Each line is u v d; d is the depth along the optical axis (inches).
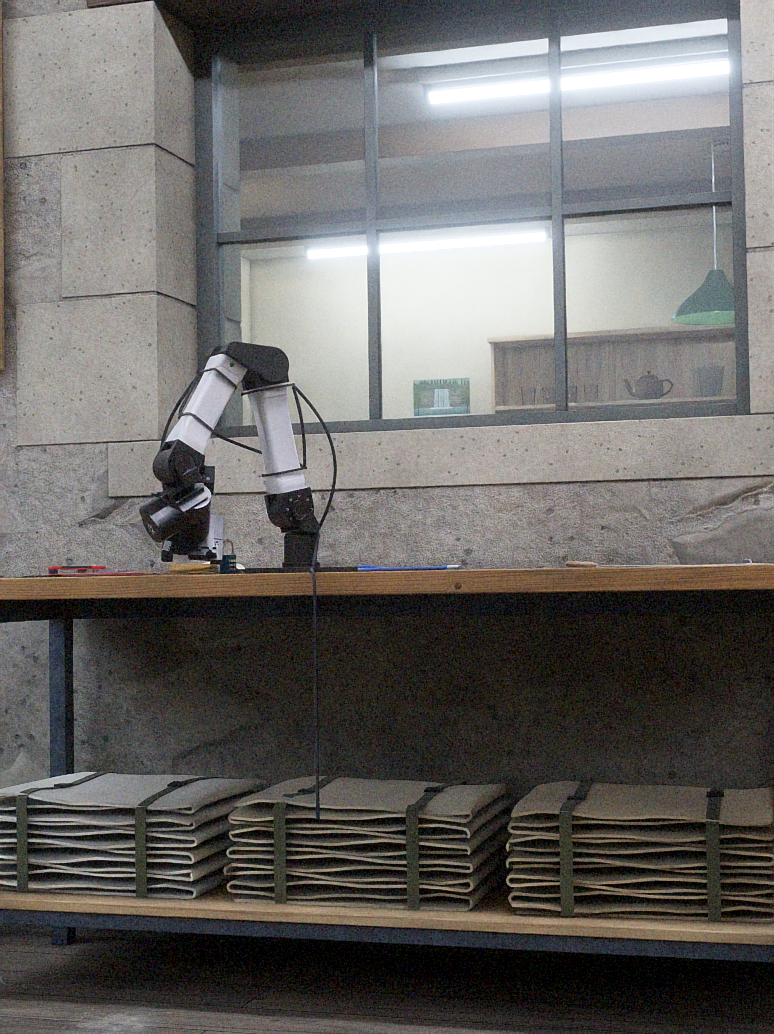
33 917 121.92
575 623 133.91
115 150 147.37
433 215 148.25
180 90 151.76
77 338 147.73
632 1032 112.00
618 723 132.63
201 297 153.90
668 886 112.33
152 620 144.83
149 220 146.04
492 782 135.49
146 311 145.84
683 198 141.76
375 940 114.21
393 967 131.85
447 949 136.13
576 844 113.64
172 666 144.13
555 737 134.09
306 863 119.79
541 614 131.05
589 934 109.52
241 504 142.74
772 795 118.53
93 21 148.29
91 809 123.66
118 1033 113.88
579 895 112.53
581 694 133.58
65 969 133.03
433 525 137.66
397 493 138.67
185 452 113.07
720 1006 118.33
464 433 136.94
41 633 147.95
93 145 147.89
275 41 152.89
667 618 131.77
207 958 136.08
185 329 151.36
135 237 146.38
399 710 138.00
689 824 113.34
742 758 129.71
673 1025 113.56
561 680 134.10
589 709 133.35
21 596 118.22
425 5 148.44
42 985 127.86
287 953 137.41
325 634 140.12
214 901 119.80
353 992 124.09
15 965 134.72
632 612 128.87
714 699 130.49
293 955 136.65
